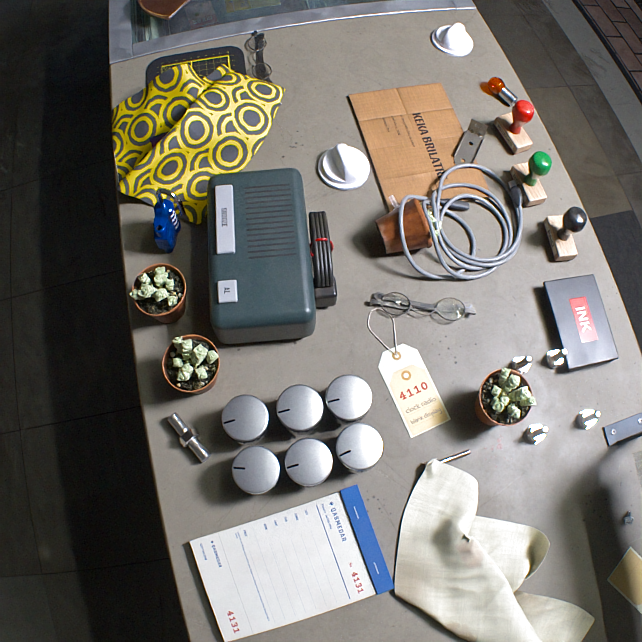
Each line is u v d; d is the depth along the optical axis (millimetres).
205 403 569
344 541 514
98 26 1992
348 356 586
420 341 592
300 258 551
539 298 609
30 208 1704
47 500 1401
